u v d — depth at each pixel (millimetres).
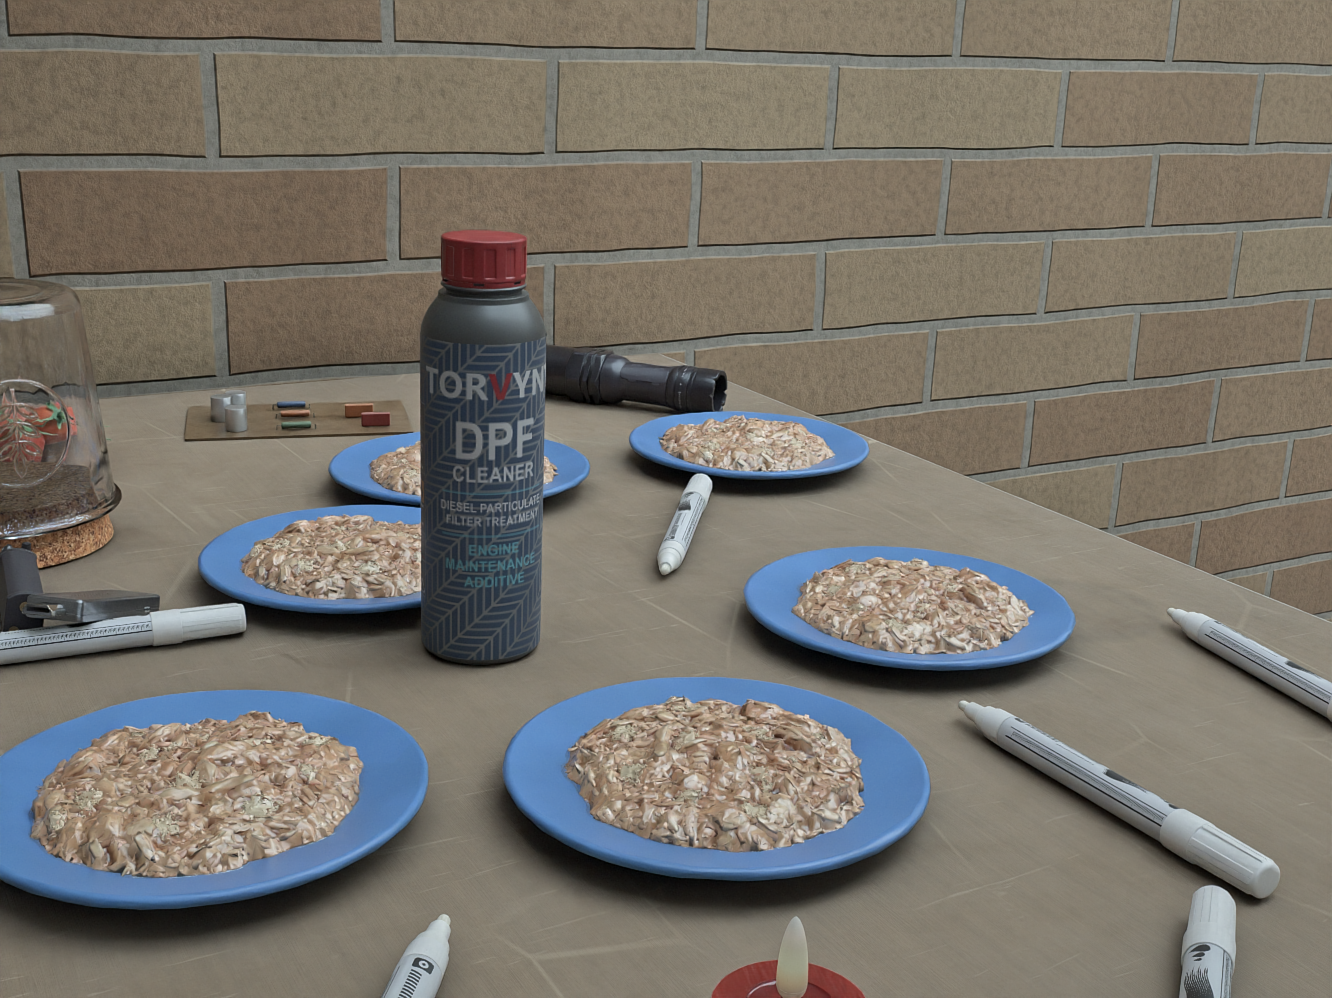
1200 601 743
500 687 622
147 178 1060
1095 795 536
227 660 639
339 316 1153
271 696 573
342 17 1094
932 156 1379
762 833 489
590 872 489
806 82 1294
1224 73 1525
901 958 449
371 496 820
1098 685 643
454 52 1141
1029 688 638
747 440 928
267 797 491
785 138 1299
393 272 1164
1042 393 1523
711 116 1259
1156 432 1617
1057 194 1462
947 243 1414
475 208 1182
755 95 1274
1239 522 1722
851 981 438
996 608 682
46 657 630
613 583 741
